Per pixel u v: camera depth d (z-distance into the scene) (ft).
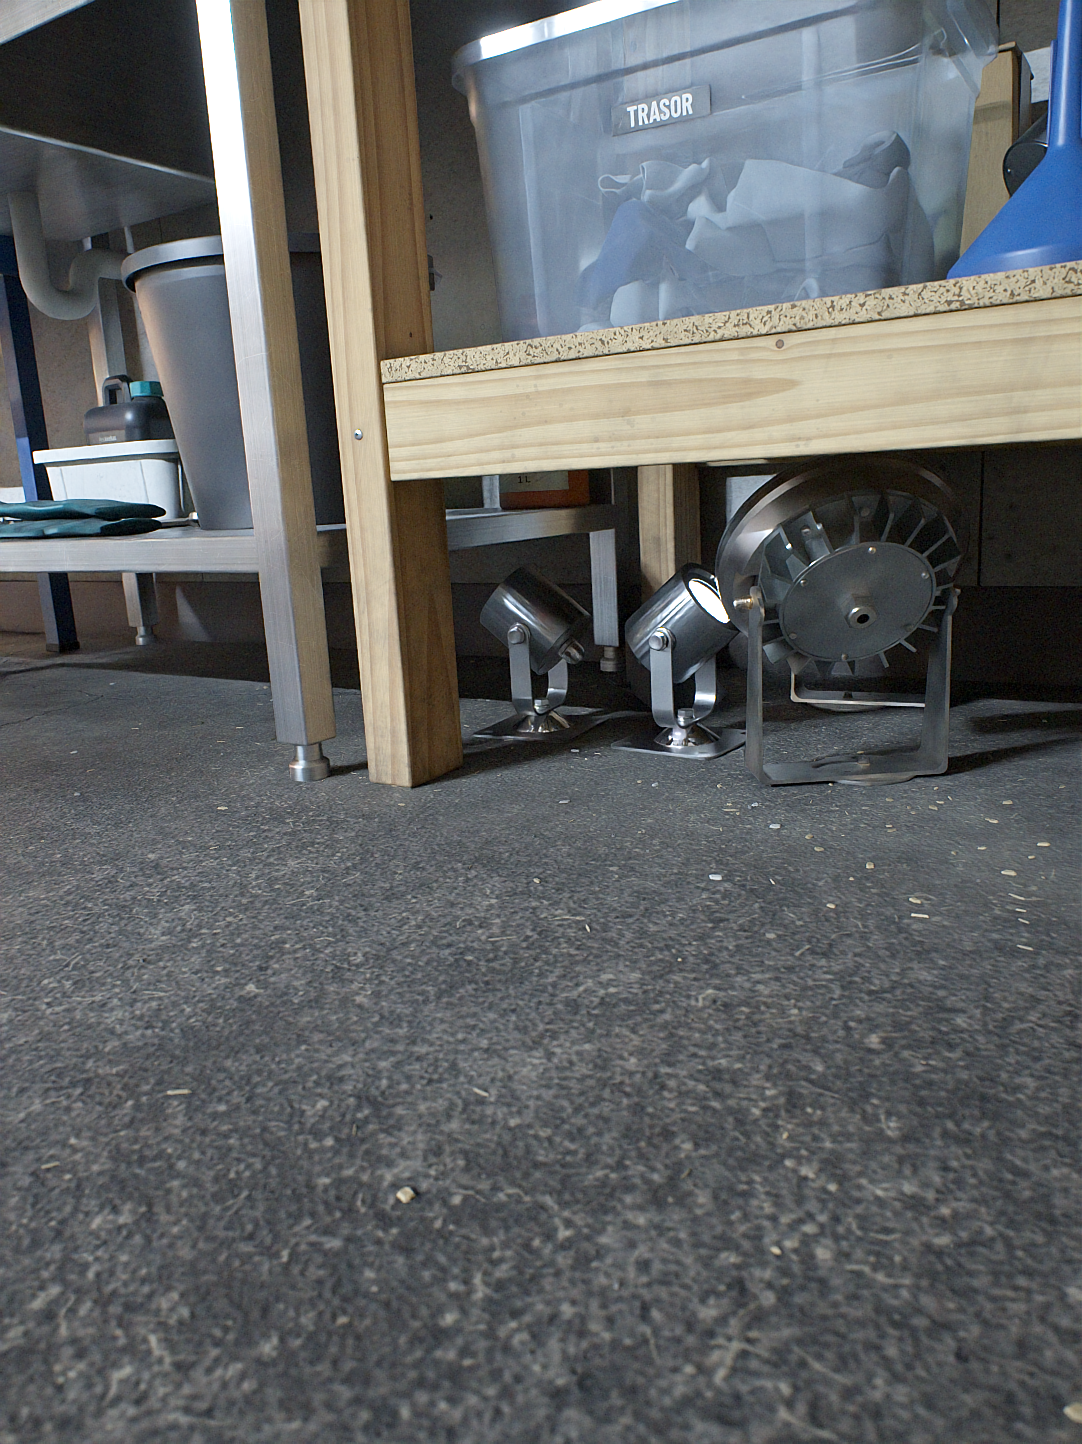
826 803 2.443
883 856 2.094
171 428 5.050
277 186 2.608
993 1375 0.896
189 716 3.836
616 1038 1.469
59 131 3.784
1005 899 1.858
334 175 2.475
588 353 2.225
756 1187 1.148
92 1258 1.095
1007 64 2.906
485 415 2.403
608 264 2.633
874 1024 1.468
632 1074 1.378
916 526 2.336
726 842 2.222
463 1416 0.885
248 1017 1.586
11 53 3.613
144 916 1.997
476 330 4.499
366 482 2.616
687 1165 1.191
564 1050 1.445
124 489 4.229
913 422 1.912
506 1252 1.071
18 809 2.761
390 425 2.555
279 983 1.691
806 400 2.007
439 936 1.835
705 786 2.628
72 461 4.320
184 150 4.218
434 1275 1.045
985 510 3.566
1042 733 2.951
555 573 4.537
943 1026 1.453
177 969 1.763
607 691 3.868
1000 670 3.649
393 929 1.875
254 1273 1.062
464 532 3.330
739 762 2.827
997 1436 0.840
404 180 2.558
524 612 3.162
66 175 4.161
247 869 2.219
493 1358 0.942
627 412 2.212
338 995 1.640
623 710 3.538
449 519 3.269
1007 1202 1.103
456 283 4.505
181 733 3.561
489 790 2.696
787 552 2.451
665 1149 1.221
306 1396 0.913
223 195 2.587
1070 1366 0.901
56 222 4.835
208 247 3.015
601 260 2.642
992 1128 1.226
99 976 1.752
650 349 2.154
